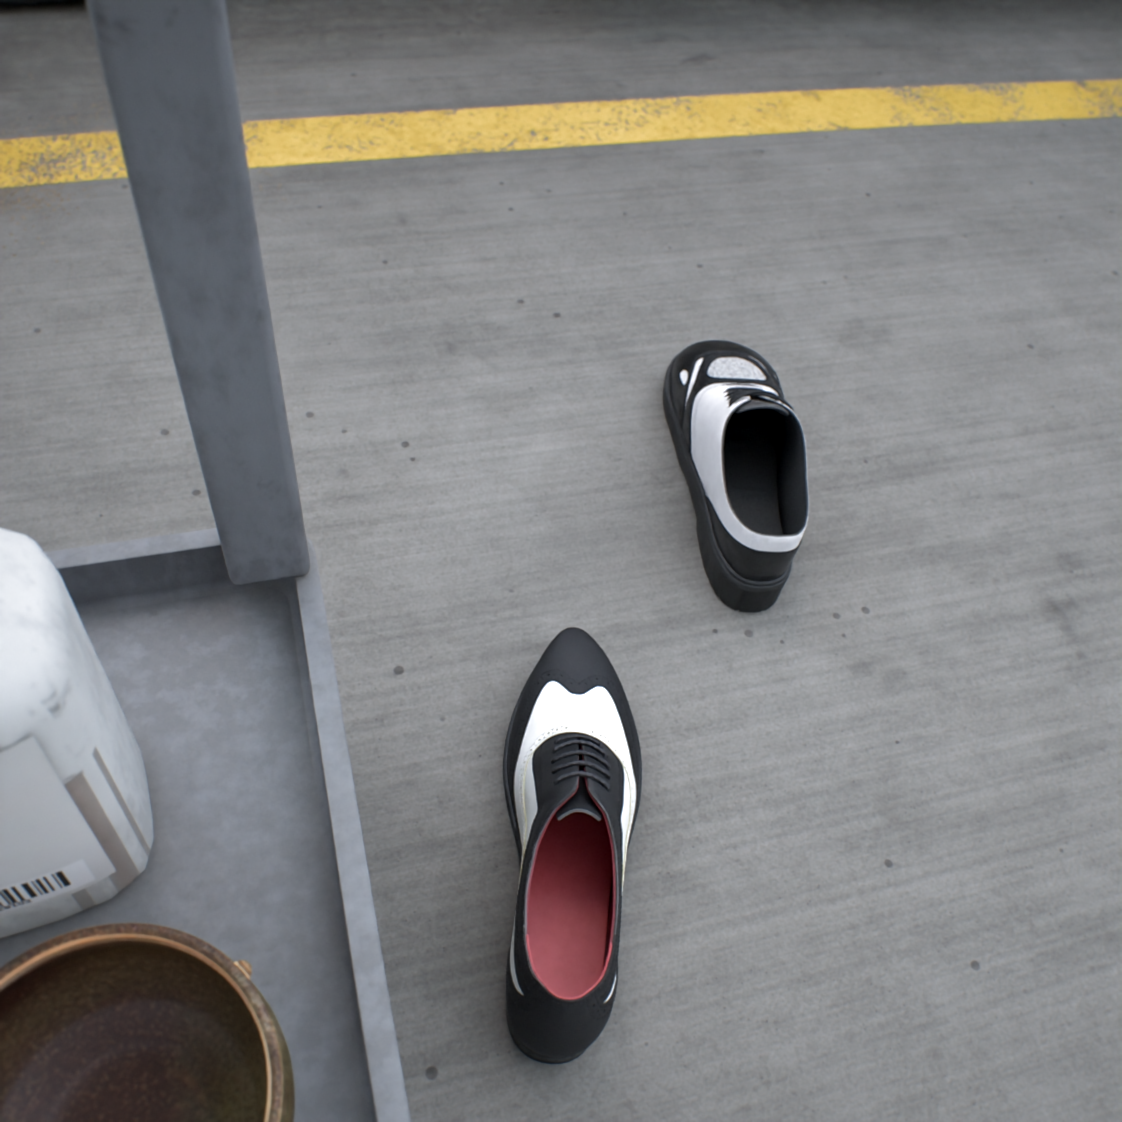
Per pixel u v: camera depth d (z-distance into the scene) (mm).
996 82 1515
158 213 418
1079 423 1066
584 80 1403
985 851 765
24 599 417
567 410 1011
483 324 1077
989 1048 678
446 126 1300
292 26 1425
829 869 746
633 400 1028
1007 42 1604
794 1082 656
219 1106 473
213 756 589
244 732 600
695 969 694
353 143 1259
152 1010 487
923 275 1199
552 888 693
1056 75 1550
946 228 1263
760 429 978
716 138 1342
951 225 1268
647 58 1457
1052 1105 659
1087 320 1176
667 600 880
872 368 1089
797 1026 677
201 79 382
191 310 457
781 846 753
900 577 918
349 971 523
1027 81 1528
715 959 699
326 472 933
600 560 900
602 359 1061
